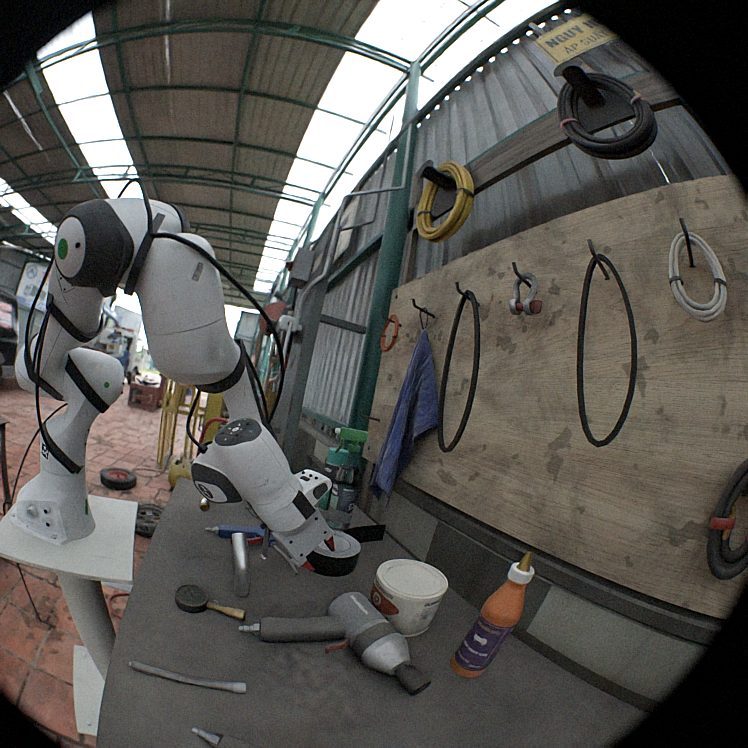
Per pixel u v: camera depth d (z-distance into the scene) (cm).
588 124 23.1
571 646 24.5
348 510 71.8
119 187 352.4
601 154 22.2
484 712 14.2
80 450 38.5
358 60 143.9
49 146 152.4
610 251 27.4
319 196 369.4
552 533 32.1
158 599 28.4
